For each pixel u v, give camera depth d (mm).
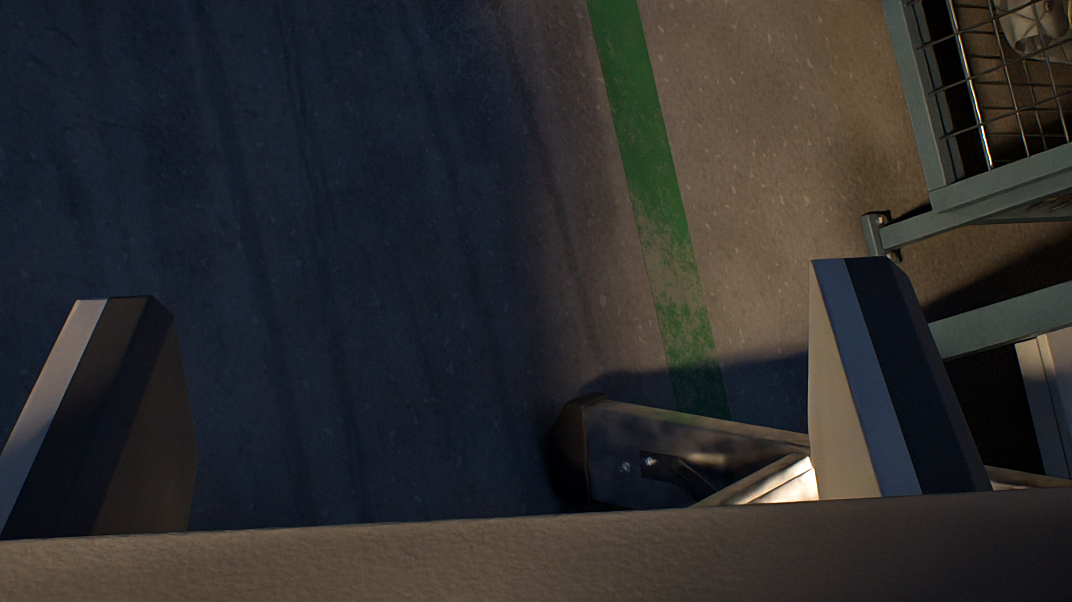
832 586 126
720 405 2101
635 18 2159
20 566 132
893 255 2334
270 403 1724
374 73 1893
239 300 1728
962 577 126
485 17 2009
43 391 178
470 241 1923
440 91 1944
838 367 177
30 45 1649
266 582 129
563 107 2052
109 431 172
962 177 2273
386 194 1867
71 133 1655
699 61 2214
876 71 2432
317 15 1864
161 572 131
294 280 1772
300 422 1740
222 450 1680
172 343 194
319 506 1732
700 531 131
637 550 130
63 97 1658
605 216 2055
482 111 1975
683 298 2102
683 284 2108
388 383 1815
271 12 1828
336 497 1746
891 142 2417
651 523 132
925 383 170
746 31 2282
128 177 1682
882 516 132
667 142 2145
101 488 165
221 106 1765
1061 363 2104
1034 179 2159
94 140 1669
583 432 1872
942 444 160
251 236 1753
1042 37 2156
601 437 1863
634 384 2024
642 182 2103
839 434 178
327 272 1799
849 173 2346
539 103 2031
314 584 129
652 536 131
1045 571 126
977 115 2219
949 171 2247
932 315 2388
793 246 2245
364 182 1853
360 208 1842
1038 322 2045
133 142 1694
